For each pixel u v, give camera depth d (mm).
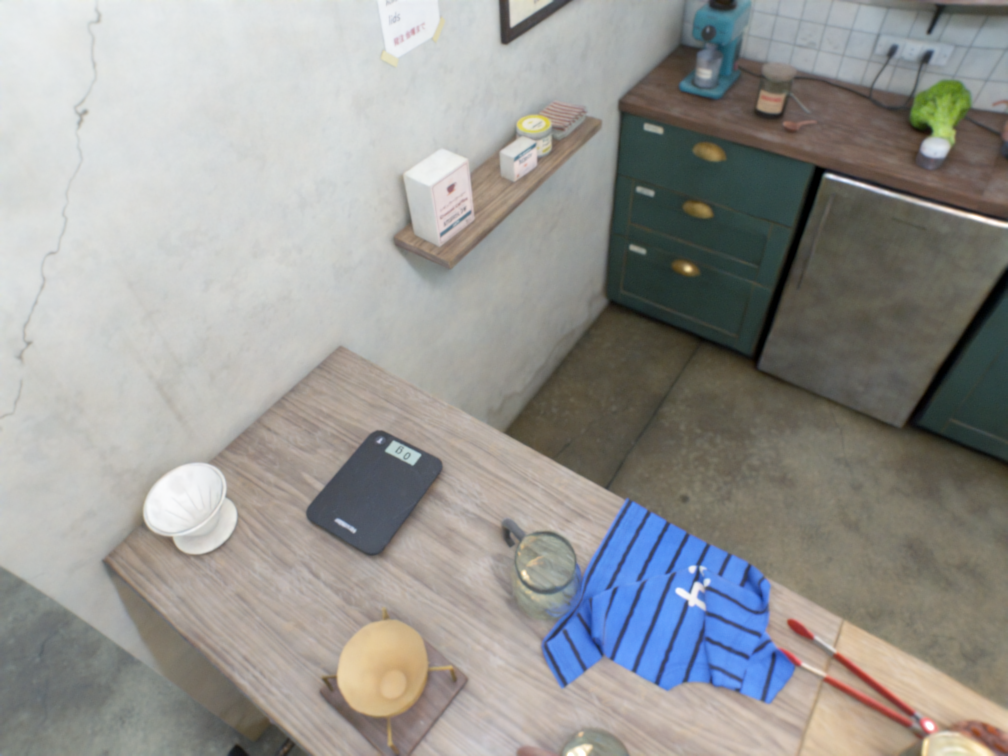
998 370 1863
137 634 1174
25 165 739
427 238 1320
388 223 1318
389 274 1385
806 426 2249
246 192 1007
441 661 904
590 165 2023
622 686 881
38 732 1733
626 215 2284
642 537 1020
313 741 852
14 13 689
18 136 724
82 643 1868
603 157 2081
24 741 1725
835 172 1786
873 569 1900
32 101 723
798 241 2200
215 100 904
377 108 1170
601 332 2595
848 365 2134
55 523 947
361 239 1269
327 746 847
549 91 1645
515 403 2274
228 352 1101
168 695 1761
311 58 1010
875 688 851
